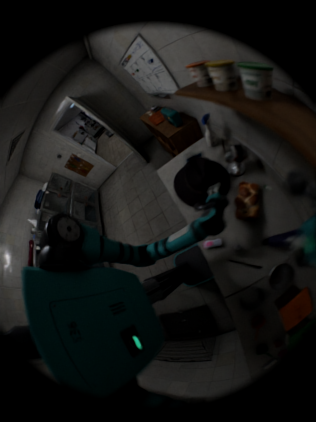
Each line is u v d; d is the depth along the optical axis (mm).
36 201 1398
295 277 216
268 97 79
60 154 1827
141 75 563
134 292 225
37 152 1431
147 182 2136
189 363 501
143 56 264
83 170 2484
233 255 450
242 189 436
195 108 594
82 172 2550
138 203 2125
